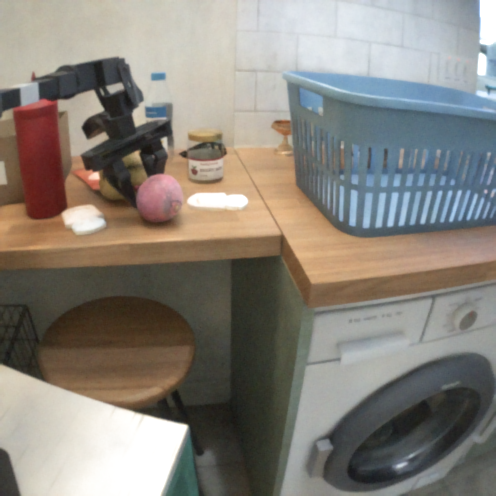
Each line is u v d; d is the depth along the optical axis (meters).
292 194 0.746
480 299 0.640
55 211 0.634
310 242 0.583
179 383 0.681
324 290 0.498
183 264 1.149
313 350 0.603
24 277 1.072
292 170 0.870
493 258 0.549
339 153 0.558
